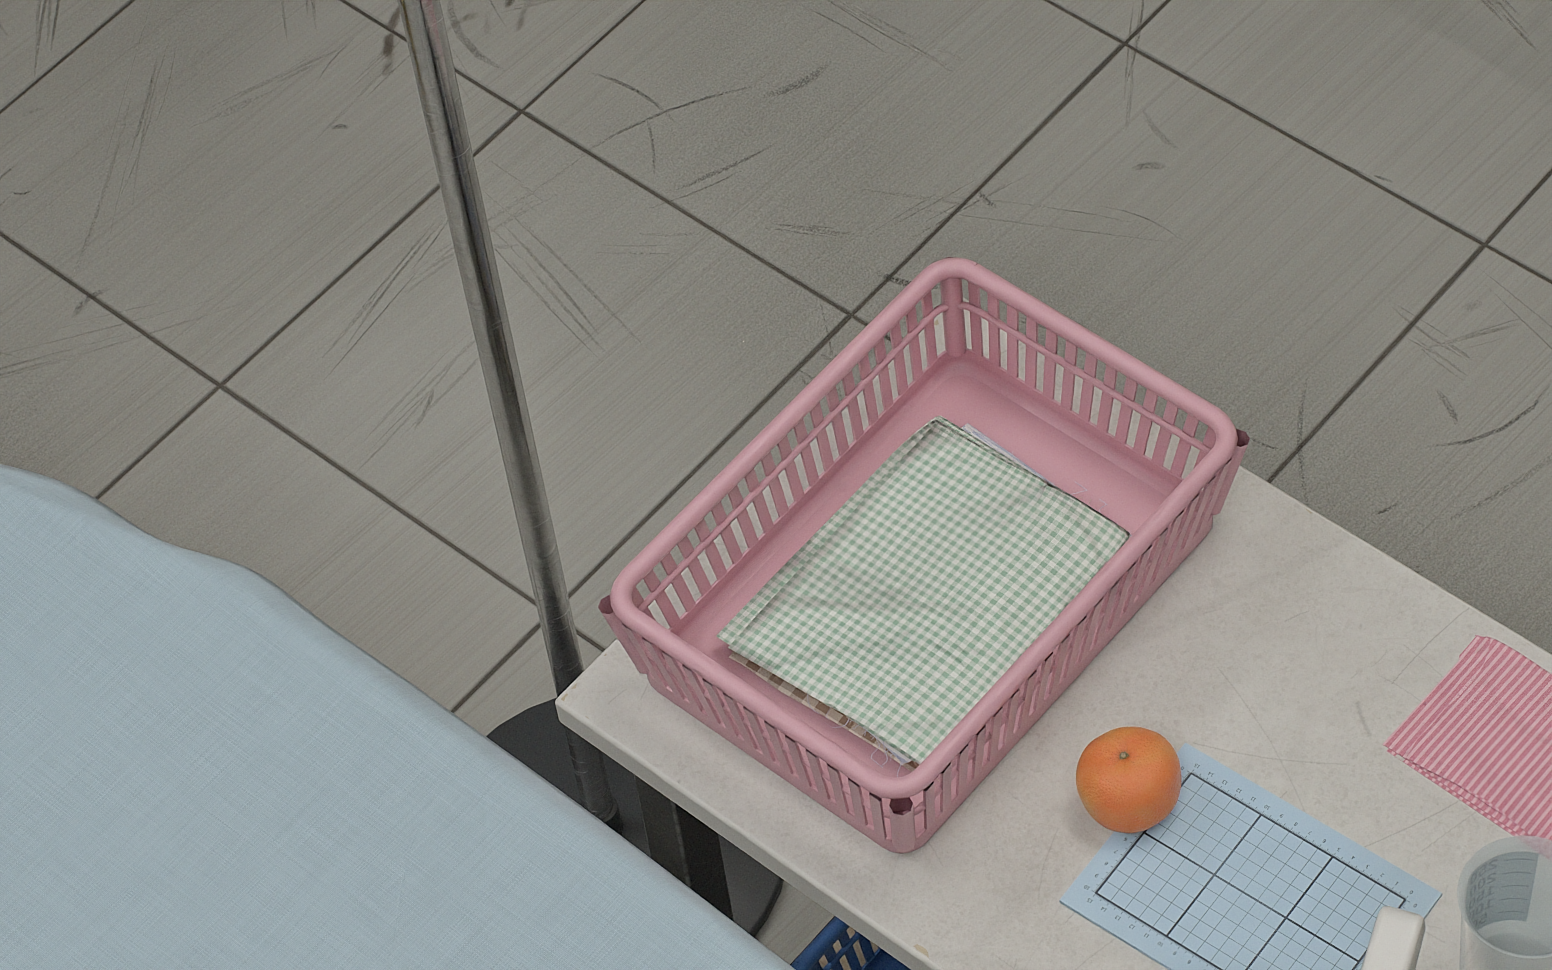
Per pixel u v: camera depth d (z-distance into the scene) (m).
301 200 3.544
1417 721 2.296
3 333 3.478
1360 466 3.284
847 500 2.400
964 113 3.546
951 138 3.529
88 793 2.242
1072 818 2.276
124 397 3.426
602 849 2.191
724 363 3.398
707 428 3.358
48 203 3.564
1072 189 3.484
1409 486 3.268
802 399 2.346
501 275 3.475
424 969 2.158
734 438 3.350
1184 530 2.326
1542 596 3.194
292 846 2.211
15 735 2.269
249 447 3.383
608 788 3.033
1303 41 3.566
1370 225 3.435
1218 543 2.382
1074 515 2.373
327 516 3.333
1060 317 2.368
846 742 2.315
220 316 3.471
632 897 2.173
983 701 2.212
